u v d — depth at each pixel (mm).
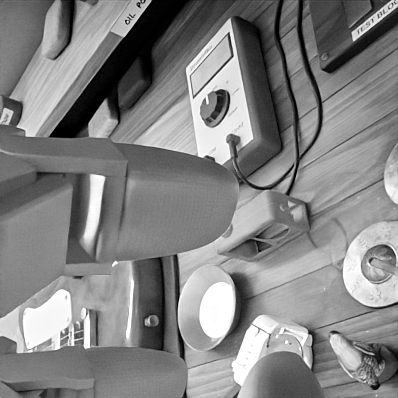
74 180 118
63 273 109
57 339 748
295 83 512
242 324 530
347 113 455
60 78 693
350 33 446
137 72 745
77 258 118
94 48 611
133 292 618
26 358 140
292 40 523
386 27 428
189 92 603
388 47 429
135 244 116
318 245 462
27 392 135
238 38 542
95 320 686
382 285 399
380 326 402
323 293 451
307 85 498
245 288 533
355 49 449
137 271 624
